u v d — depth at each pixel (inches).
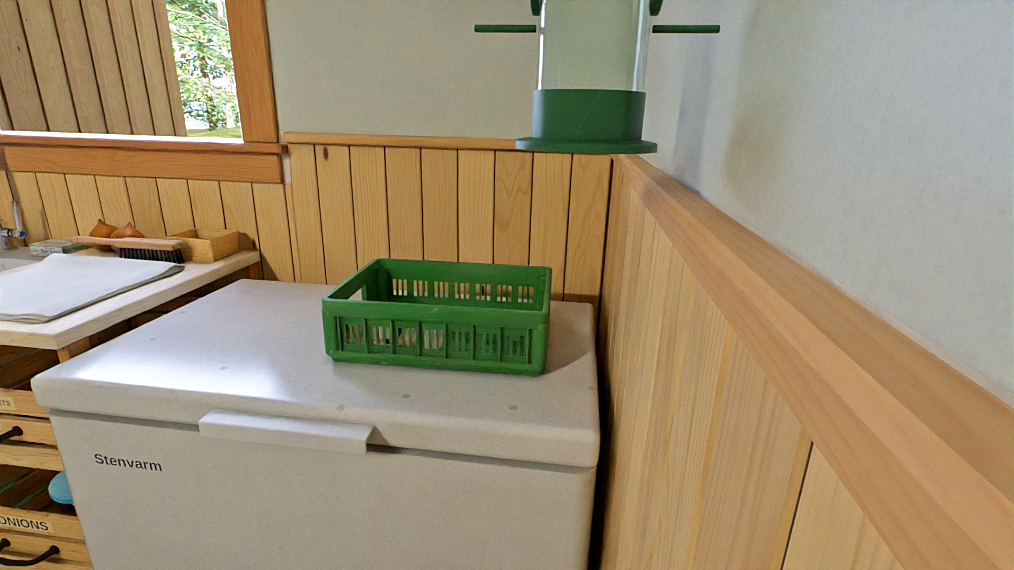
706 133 14.25
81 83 129.21
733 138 11.68
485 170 47.92
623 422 25.41
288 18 46.67
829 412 4.40
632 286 25.51
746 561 8.03
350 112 48.47
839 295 6.14
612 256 40.10
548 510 28.37
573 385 31.26
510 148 46.30
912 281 5.21
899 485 3.44
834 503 5.60
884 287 5.67
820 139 7.43
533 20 43.87
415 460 28.62
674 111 19.51
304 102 48.80
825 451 4.43
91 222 55.64
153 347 34.84
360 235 51.69
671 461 13.89
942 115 4.95
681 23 19.33
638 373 21.31
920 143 5.24
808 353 4.95
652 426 17.19
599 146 11.63
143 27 146.01
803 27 8.29
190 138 54.08
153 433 30.73
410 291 41.65
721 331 10.15
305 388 30.16
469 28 44.77
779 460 7.07
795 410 5.05
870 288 5.93
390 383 30.95
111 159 52.78
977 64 4.55
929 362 4.46
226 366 32.51
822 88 7.48
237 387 30.09
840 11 7.10
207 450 30.54
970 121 4.59
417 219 50.32
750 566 7.85
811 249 7.47
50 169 54.14
